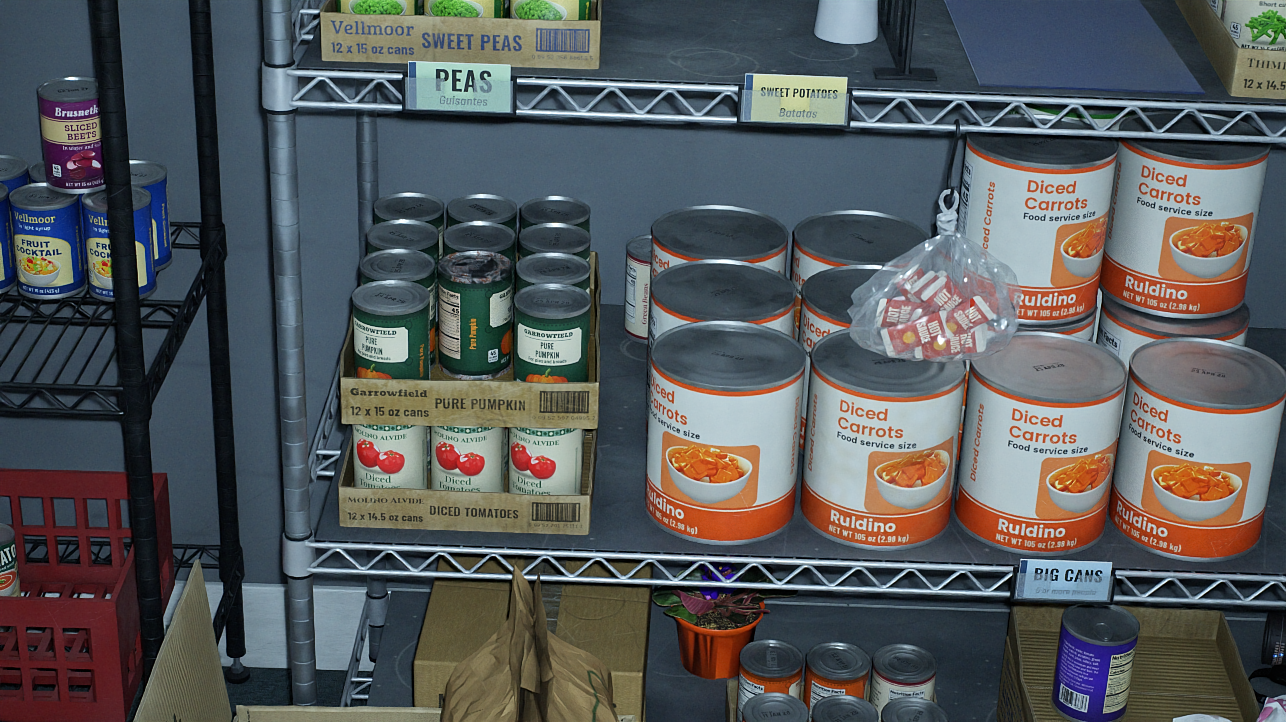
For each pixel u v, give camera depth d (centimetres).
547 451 212.6
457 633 232.2
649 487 218.0
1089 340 226.4
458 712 204.3
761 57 198.9
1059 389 209.7
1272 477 231.8
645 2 213.9
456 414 209.7
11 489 265.2
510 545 213.1
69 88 238.5
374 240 222.1
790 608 284.7
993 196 218.6
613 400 242.8
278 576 287.5
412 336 207.8
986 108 258.1
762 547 214.5
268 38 190.3
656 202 263.7
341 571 213.8
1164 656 254.2
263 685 288.9
